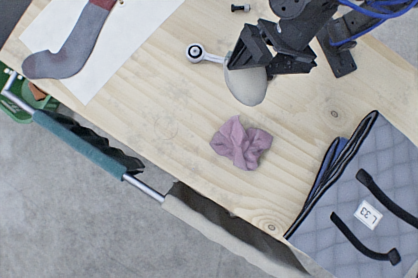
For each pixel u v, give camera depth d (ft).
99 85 3.067
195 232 5.843
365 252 2.540
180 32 3.086
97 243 5.849
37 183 5.916
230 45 3.075
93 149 3.256
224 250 5.820
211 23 3.087
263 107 3.043
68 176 5.916
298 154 3.018
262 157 3.020
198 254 5.822
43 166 5.930
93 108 3.060
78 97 3.064
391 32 5.987
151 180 5.897
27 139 5.959
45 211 5.901
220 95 3.052
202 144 3.032
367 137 2.605
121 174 3.214
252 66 1.785
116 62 3.076
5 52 3.101
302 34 1.663
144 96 3.060
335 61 3.023
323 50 3.040
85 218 5.875
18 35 3.108
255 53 1.700
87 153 3.236
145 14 3.097
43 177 5.920
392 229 2.553
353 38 2.459
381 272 2.539
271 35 1.687
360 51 3.060
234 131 2.792
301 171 3.010
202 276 5.800
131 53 3.079
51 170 5.925
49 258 5.842
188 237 5.839
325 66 3.056
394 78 3.043
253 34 1.725
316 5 1.410
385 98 3.034
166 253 5.829
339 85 3.045
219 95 3.052
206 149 3.030
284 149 3.022
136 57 3.079
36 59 3.055
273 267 3.153
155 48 3.081
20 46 3.102
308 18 1.479
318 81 3.049
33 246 5.856
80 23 3.054
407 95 3.033
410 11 6.006
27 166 5.934
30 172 5.927
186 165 3.024
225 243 3.182
